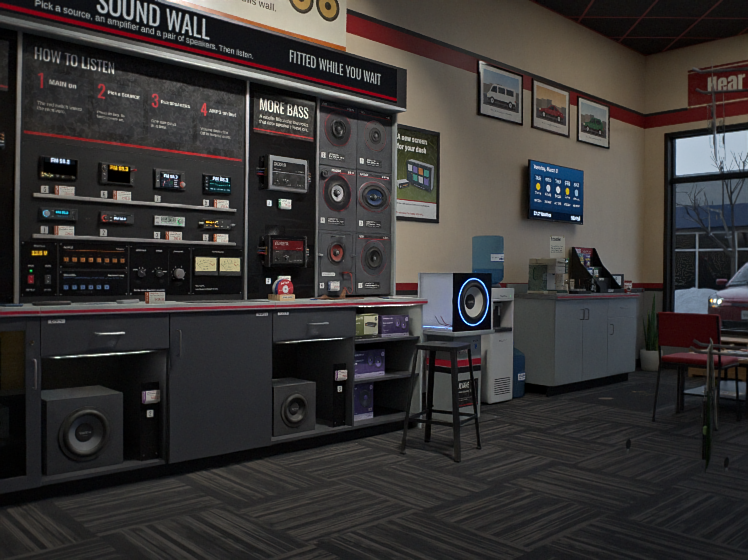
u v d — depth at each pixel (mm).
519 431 4771
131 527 2875
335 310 4286
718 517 3049
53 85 3443
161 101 3836
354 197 4803
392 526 2937
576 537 2819
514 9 6518
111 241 3660
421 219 5676
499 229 6398
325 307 4614
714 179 7793
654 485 3531
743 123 7464
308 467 3830
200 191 4009
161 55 3708
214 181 4049
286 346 4779
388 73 4837
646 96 8289
